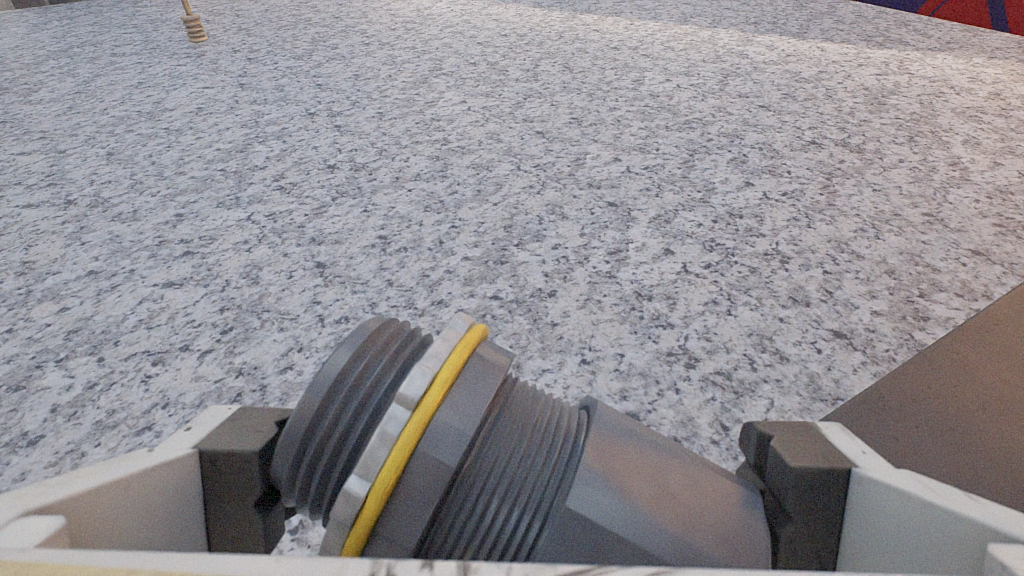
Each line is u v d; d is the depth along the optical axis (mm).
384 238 311
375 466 69
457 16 683
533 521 72
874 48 554
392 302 269
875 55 538
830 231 308
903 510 70
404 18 681
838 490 77
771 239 303
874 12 659
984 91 461
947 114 427
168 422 216
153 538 73
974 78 485
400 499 70
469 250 301
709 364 234
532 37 607
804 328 249
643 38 596
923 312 256
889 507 72
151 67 553
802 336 245
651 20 651
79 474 69
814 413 213
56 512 63
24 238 318
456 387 76
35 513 61
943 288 268
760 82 488
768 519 83
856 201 332
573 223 319
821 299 264
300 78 519
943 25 611
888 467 76
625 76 506
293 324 258
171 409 221
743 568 70
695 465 79
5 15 733
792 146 390
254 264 295
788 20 639
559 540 69
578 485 71
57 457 205
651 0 726
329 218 329
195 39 616
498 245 304
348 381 76
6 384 233
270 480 81
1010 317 186
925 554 69
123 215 336
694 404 218
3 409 222
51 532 57
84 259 301
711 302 264
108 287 282
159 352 245
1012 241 297
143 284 283
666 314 258
